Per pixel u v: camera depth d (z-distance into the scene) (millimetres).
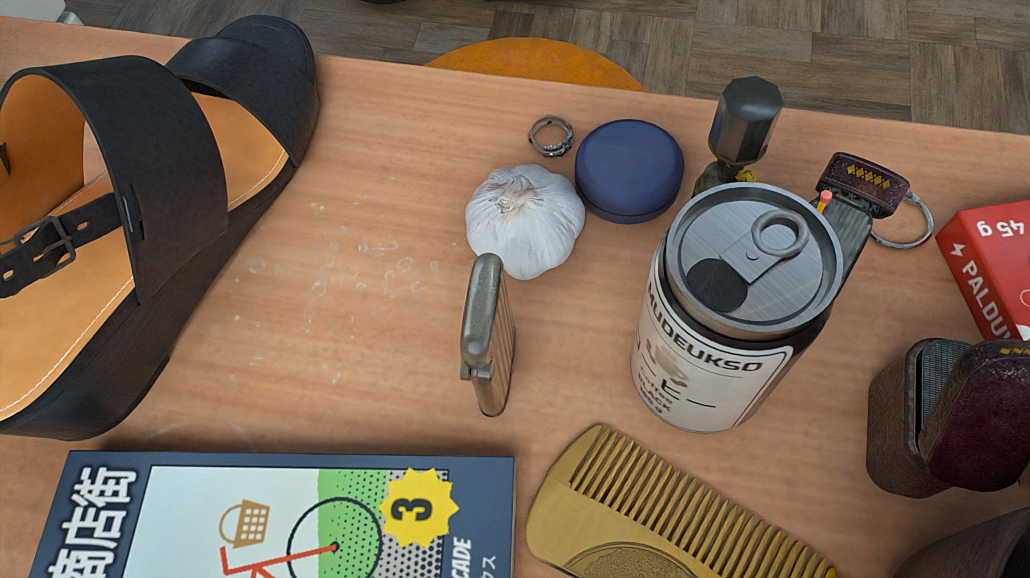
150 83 276
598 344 299
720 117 247
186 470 271
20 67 393
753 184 207
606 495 271
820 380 286
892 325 295
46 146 290
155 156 269
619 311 305
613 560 256
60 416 263
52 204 303
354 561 252
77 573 256
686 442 278
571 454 275
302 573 252
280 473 268
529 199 280
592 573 254
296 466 269
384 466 267
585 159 315
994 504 262
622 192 306
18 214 287
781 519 263
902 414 245
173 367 306
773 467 272
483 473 264
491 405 275
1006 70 1484
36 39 402
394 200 338
